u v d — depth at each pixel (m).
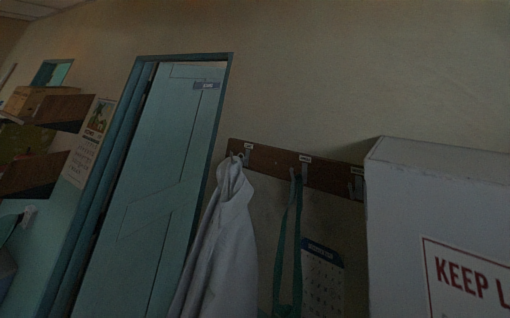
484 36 0.624
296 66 0.879
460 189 0.353
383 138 0.602
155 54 1.421
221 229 0.629
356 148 0.662
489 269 0.308
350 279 0.551
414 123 0.619
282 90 0.865
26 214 1.321
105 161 1.280
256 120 0.865
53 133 1.600
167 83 1.629
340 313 0.534
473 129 0.556
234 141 0.853
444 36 0.672
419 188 0.377
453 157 0.464
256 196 0.745
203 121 1.871
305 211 0.658
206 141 1.874
